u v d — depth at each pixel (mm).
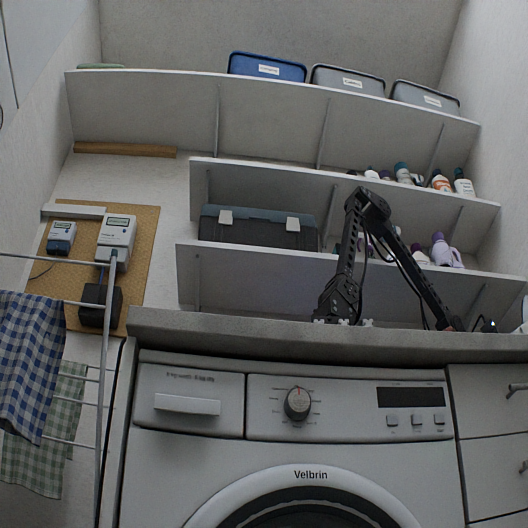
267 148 1946
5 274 1350
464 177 1978
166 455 671
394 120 1823
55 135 1704
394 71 2245
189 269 1391
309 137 1903
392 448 720
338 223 1721
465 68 1941
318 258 1350
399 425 740
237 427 710
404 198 1625
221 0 2000
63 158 1833
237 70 1801
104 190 1780
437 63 2184
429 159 1954
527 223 1445
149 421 694
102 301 1402
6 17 740
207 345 783
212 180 1585
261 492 612
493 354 817
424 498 672
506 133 1593
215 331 763
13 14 768
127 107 1789
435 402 771
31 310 843
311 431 720
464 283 1426
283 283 1431
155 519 611
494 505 663
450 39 2074
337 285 1016
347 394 765
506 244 1592
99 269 1536
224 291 1463
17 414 706
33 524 1033
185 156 1947
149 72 1680
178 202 1788
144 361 761
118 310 1421
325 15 2049
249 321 783
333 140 1909
